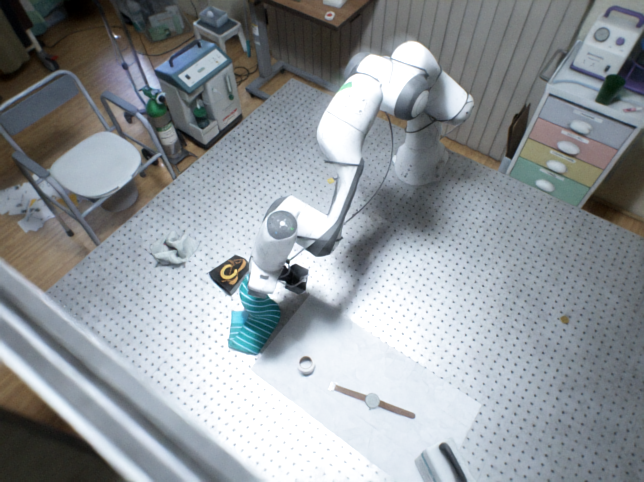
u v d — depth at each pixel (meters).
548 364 1.252
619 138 1.900
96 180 2.144
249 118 1.802
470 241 1.474
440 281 1.394
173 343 1.293
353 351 1.275
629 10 1.821
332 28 2.287
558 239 1.475
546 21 2.093
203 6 3.432
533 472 1.104
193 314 1.341
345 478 1.101
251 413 1.186
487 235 1.486
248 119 1.799
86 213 2.095
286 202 1.066
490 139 2.736
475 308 1.344
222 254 1.455
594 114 1.894
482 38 2.327
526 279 1.405
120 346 1.289
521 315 1.330
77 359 0.315
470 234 1.489
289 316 1.335
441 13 2.366
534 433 1.153
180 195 1.590
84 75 3.337
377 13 2.595
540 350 1.272
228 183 1.618
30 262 2.459
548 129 2.065
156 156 2.286
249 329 1.303
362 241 1.477
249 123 1.787
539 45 2.184
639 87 1.895
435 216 1.530
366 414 1.182
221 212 1.547
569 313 1.332
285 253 1.026
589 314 1.330
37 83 2.042
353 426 1.166
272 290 1.070
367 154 1.689
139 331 1.313
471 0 2.229
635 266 1.417
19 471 0.389
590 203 2.647
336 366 1.252
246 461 1.123
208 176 1.645
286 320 1.328
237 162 1.673
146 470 0.269
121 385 0.296
